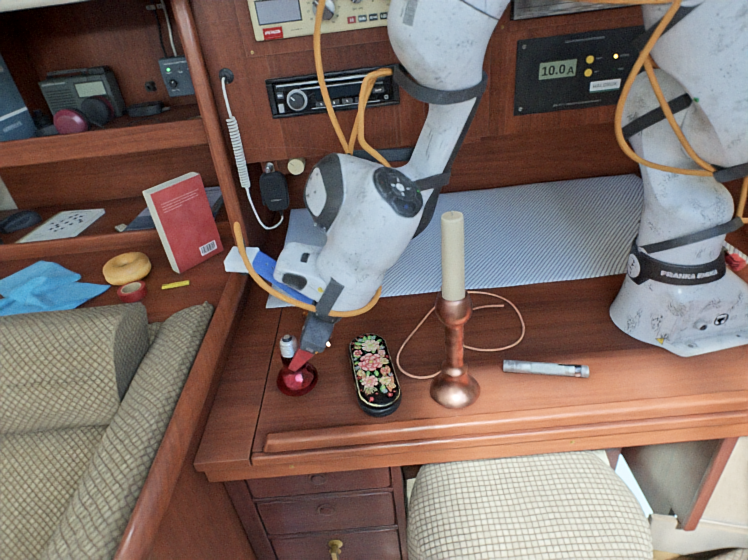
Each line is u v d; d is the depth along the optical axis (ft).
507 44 2.874
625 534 2.269
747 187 2.163
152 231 3.740
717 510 2.763
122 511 1.840
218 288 3.147
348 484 2.512
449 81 1.684
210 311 2.875
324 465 2.260
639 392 2.227
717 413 2.086
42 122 3.882
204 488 2.272
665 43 1.749
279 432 2.163
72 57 3.979
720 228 2.115
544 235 3.511
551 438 2.120
